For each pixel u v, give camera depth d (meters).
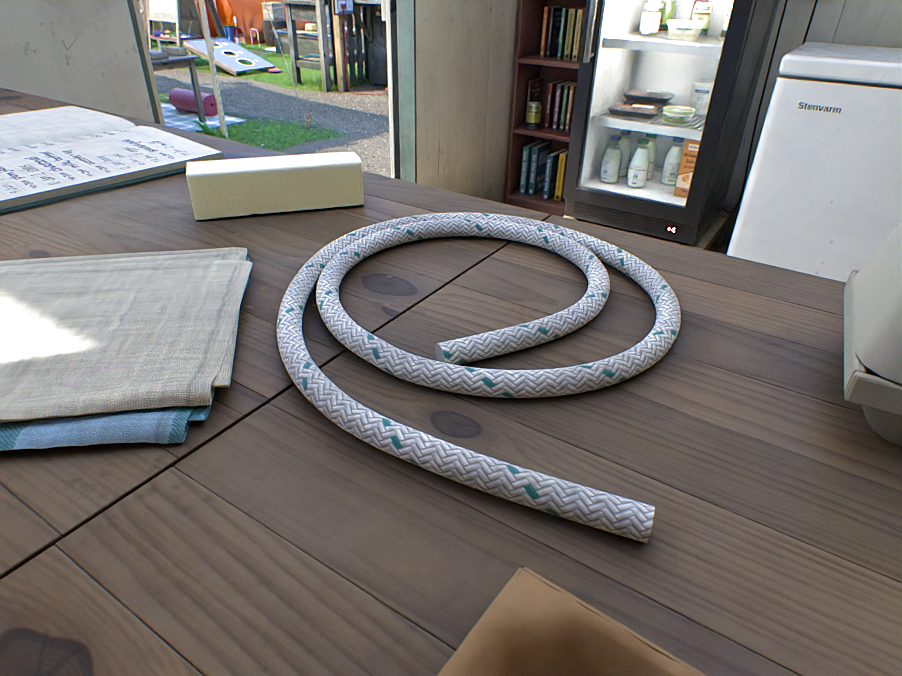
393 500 0.204
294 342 0.264
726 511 0.203
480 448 0.227
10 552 0.183
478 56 2.415
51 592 0.172
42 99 0.768
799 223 1.957
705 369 0.276
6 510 0.197
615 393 0.258
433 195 0.478
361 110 5.107
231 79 6.317
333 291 0.308
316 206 0.438
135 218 0.422
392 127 2.255
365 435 0.221
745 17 1.798
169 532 0.191
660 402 0.254
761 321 0.315
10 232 0.395
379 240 0.371
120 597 0.171
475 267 0.364
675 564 0.184
